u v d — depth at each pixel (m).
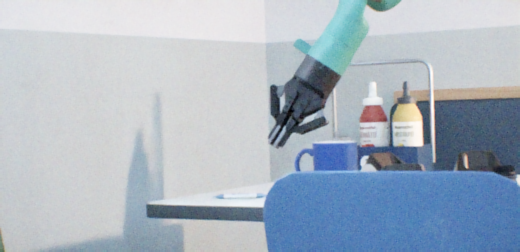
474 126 2.696
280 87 1.961
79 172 2.391
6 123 2.204
